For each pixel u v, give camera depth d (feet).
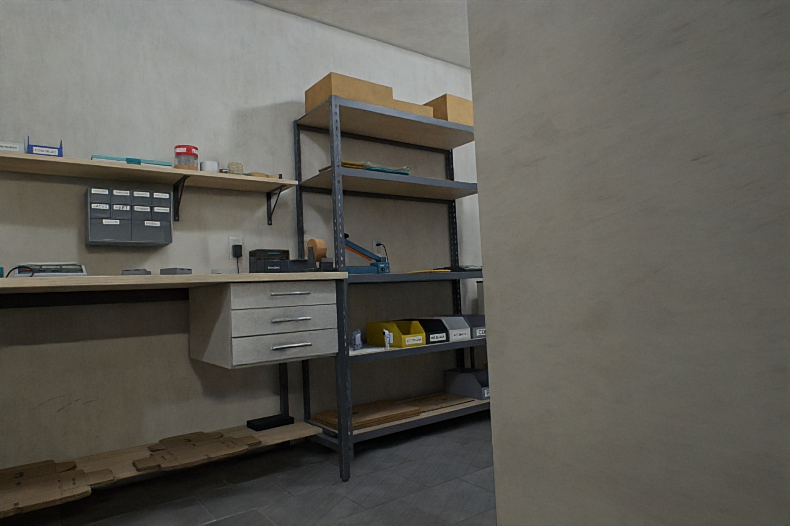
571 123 2.388
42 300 6.829
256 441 7.097
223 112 8.693
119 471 6.247
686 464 1.976
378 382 10.147
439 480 6.953
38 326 6.926
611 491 2.230
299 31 9.699
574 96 2.374
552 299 2.477
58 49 7.319
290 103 9.466
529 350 2.591
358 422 8.297
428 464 7.619
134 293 7.499
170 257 8.003
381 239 10.465
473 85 2.909
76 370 7.145
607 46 2.239
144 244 7.583
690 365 1.963
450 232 11.587
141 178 7.602
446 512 5.943
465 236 11.915
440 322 9.679
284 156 9.309
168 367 7.861
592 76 2.299
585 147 2.329
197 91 8.457
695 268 1.948
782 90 1.722
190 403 8.011
